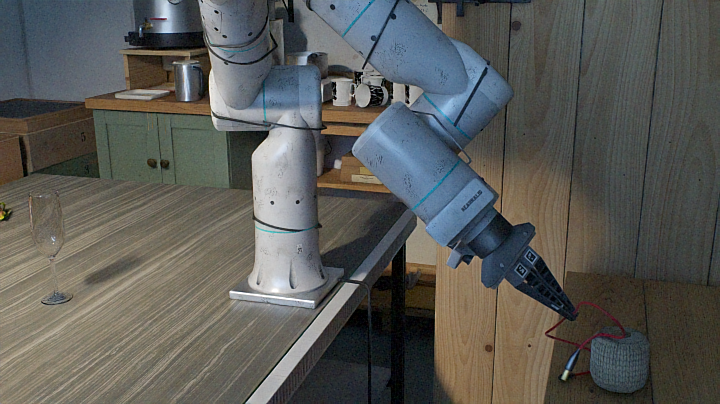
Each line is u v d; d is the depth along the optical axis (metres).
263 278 1.445
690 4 1.351
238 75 1.246
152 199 2.122
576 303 1.284
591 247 1.527
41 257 1.677
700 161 1.417
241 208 2.032
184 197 2.140
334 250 1.711
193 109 2.788
